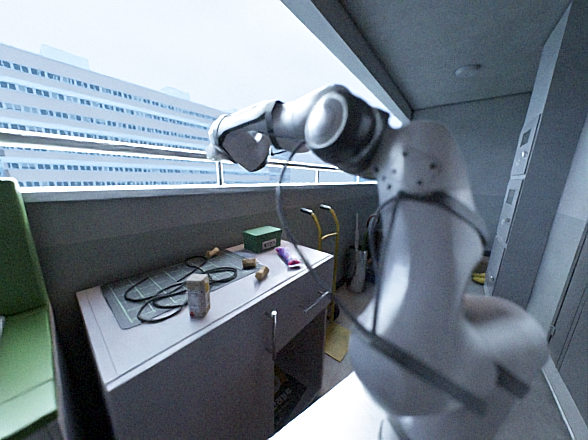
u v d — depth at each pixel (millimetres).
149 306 549
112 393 343
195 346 452
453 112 3306
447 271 219
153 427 406
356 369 227
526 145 1728
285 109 436
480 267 2639
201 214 886
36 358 359
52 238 563
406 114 3387
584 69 1389
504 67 2211
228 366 538
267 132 453
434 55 2033
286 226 252
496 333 224
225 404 551
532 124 1677
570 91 1437
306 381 1144
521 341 226
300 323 801
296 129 418
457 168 239
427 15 1541
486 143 3121
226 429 569
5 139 512
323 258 912
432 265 225
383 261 228
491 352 212
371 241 308
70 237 589
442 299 211
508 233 1757
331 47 1638
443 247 225
